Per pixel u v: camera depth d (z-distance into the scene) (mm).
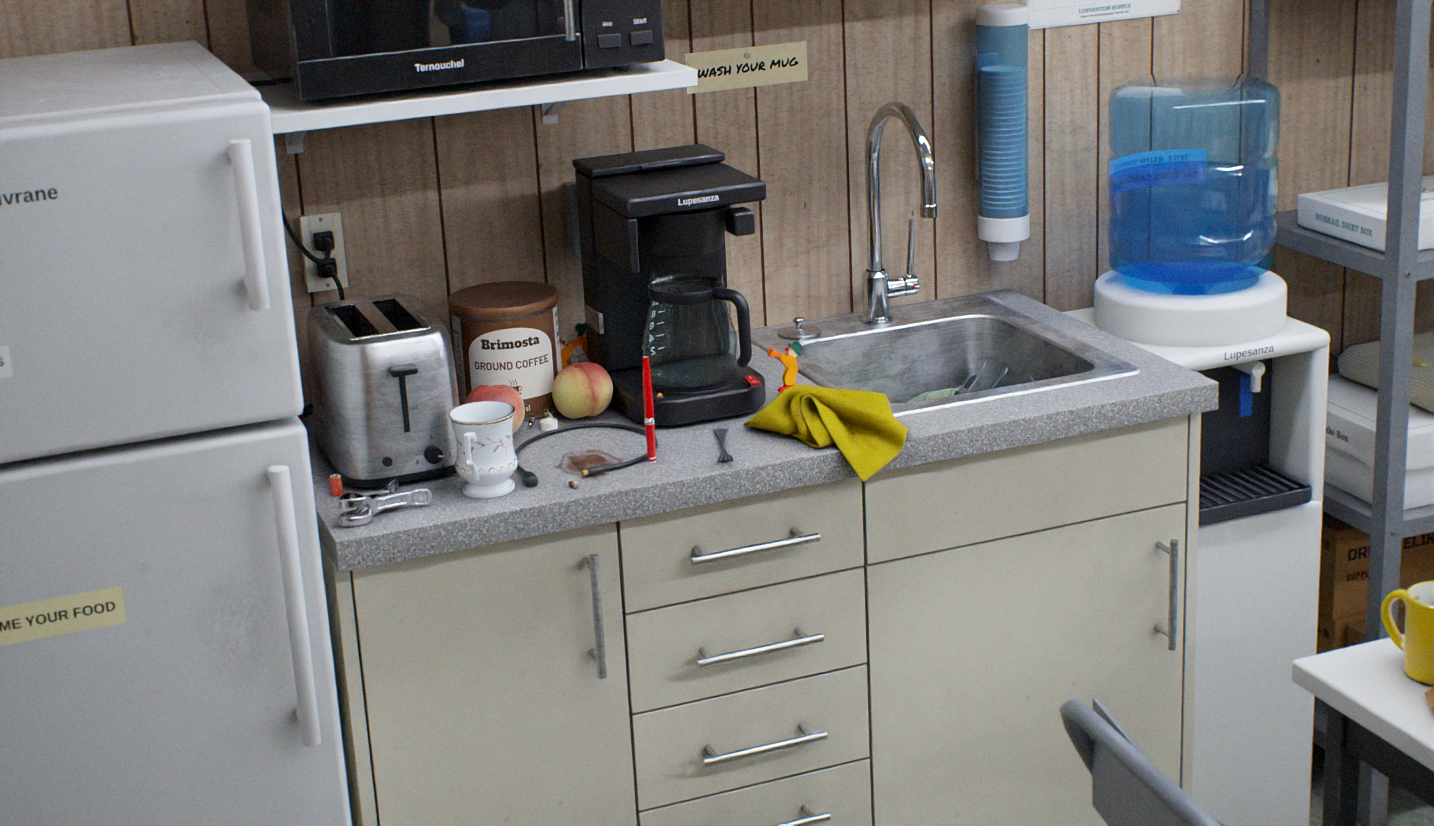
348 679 2564
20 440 2253
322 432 2732
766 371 3038
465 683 2623
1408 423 3374
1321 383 3180
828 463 2685
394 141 2977
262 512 2374
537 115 3045
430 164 3006
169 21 2820
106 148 2204
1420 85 3100
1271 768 3347
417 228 3024
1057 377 3095
